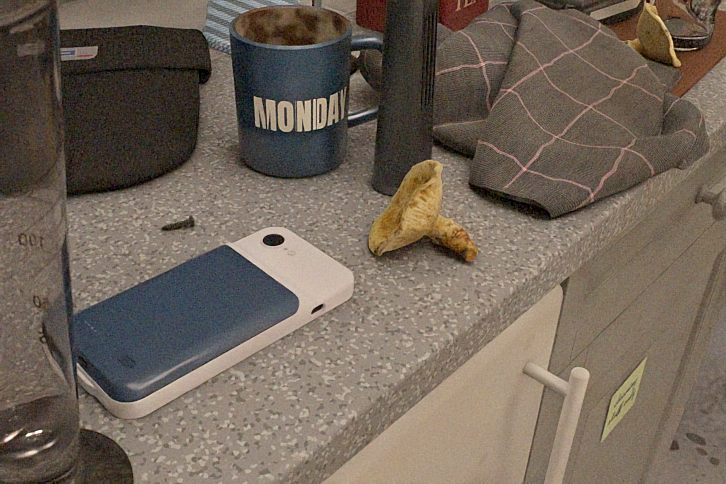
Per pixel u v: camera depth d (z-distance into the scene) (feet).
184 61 2.185
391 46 1.602
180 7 2.715
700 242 2.768
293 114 1.729
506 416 1.892
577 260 1.723
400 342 1.396
